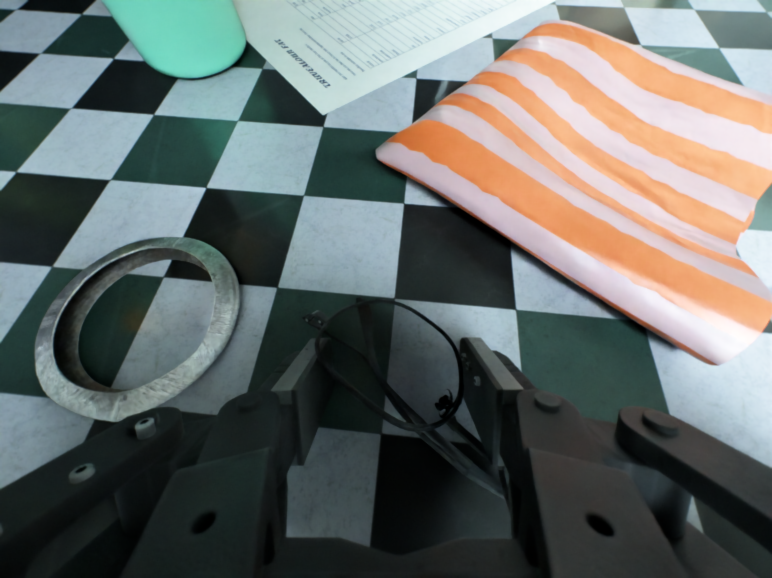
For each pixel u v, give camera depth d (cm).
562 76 16.9
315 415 8.3
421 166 13.3
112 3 15.5
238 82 19.2
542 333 12.0
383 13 22.8
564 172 13.8
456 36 21.4
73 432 10.5
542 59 17.3
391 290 12.9
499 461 7.1
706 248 12.7
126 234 14.1
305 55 20.4
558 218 11.5
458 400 8.8
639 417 5.5
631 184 14.9
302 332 12.1
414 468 10.0
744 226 14.0
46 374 10.6
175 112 17.9
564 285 13.0
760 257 13.5
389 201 15.0
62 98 18.5
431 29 21.8
